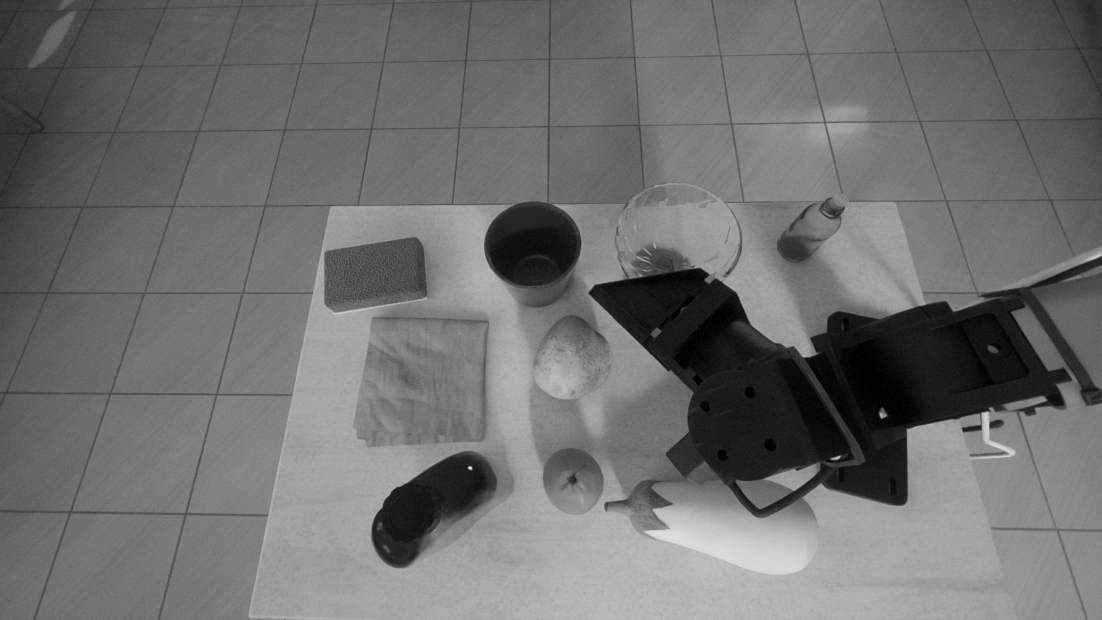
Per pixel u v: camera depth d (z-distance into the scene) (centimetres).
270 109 183.0
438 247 57.0
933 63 179.5
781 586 43.4
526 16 195.8
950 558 43.7
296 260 159.3
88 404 144.2
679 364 37.2
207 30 199.5
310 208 166.4
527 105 179.3
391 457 48.6
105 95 188.5
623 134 172.9
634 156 169.3
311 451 49.1
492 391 50.7
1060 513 124.7
